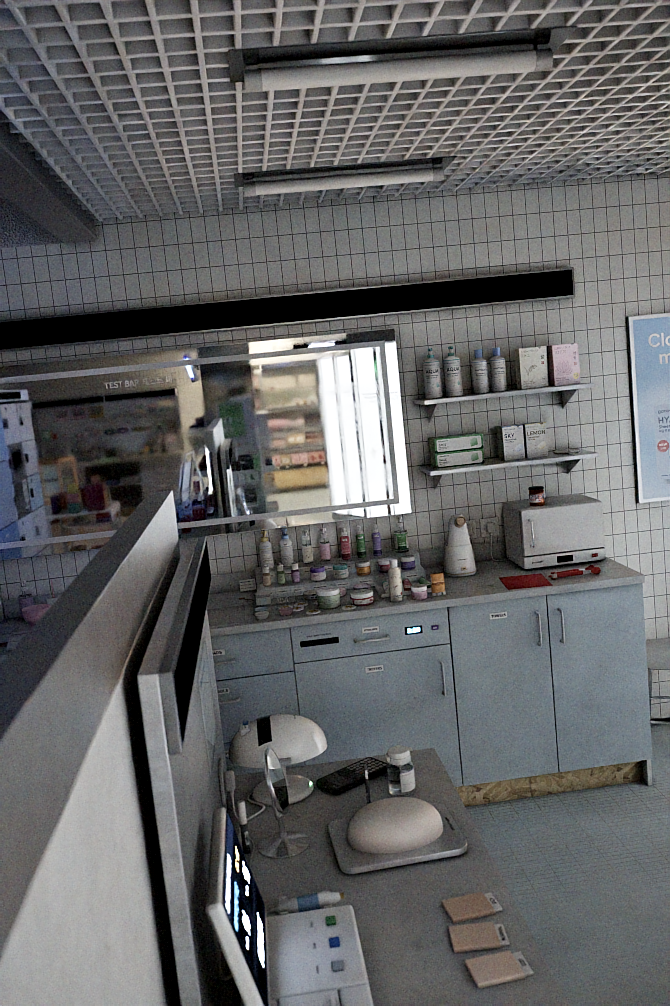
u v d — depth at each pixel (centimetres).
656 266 411.6
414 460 411.2
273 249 393.4
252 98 241.4
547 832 350.6
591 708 370.4
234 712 355.2
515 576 381.7
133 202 351.8
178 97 231.2
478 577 387.6
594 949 279.5
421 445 410.7
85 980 88.0
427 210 398.1
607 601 365.4
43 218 329.3
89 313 383.0
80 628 104.0
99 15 179.5
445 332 405.5
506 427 397.2
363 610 353.4
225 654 351.8
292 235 393.5
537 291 401.3
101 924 97.6
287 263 394.7
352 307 393.9
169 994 138.3
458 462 397.1
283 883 192.8
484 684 364.4
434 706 363.3
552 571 384.9
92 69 206.0
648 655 400.7
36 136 255.8
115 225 385.5
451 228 400.1
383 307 395.2
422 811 202.1
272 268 394.3
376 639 353.5
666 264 412.0
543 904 304.9
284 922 168.2
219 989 161.1
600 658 368.1
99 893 98.4
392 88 244.4
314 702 358.0
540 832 351.1
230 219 390.0
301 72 211.8
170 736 128.1
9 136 245.0
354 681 358.6
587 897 306.4
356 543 405.7
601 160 361.3
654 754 407.8
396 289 394.8
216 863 146.6
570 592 363.3
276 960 157.4
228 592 406.9
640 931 285.8
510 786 378.5
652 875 315.2
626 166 383.9
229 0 181.6
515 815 366.0
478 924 170.5
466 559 391.2
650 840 337.6
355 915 178.8
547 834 349.1
